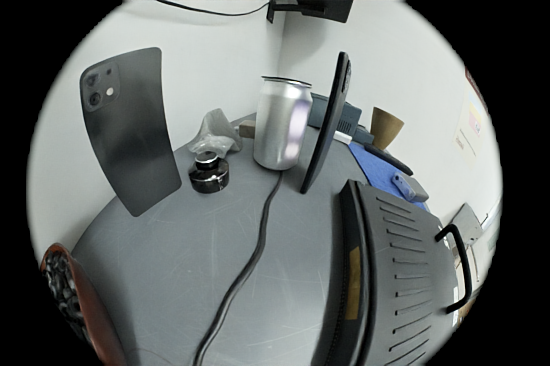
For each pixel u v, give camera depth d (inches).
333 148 11.91
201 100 9.20
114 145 2.53
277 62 18.77
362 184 5.40
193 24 3.52
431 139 13.60
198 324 2.28
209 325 2.33
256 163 8.19
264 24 9.06
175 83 6.10
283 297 3.24
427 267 2.14
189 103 8.23
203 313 2.58
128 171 3.41
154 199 4.94
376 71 12.90
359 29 7.83
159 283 2.86
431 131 12.66
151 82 2.50
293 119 5.34
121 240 3.40
